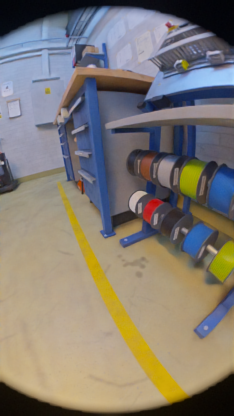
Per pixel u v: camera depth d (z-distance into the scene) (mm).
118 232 885
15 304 468
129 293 520
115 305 478
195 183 293
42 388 172
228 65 164
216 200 255
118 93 572
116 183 795
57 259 718
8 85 1529
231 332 271
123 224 957
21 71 1493
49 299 507
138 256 694
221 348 235
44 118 1995
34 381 190
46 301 498
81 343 349
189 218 429
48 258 726
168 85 362
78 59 1166
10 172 2276
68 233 920
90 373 251
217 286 462
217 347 246
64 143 1582
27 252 773
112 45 954
